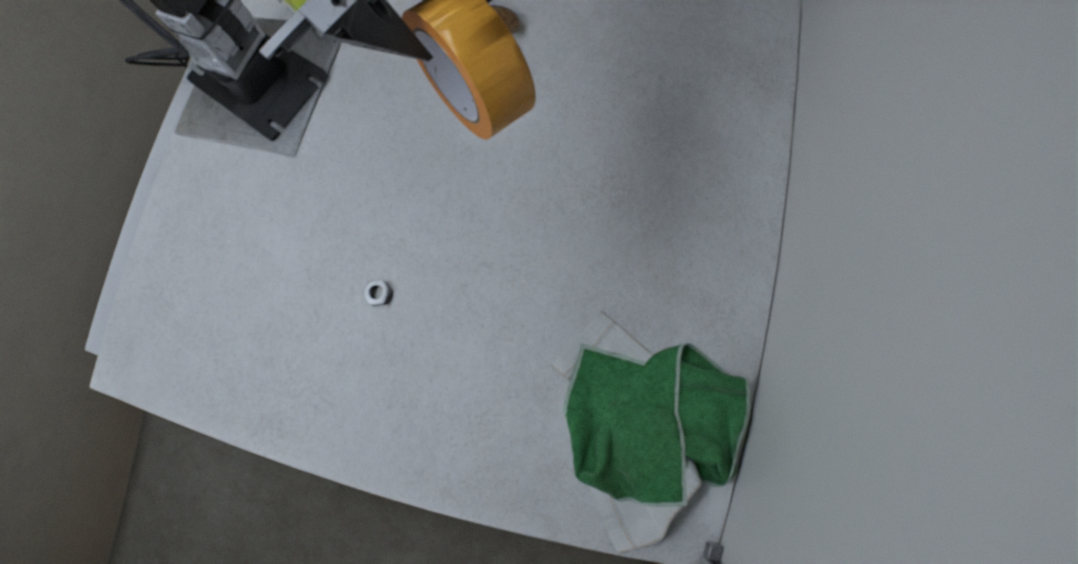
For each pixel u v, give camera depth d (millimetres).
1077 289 236
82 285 1171
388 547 1430
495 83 325
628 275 665
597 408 630
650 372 628
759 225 674
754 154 692
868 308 431
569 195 684
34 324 1051
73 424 1214
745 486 587
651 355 642
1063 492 220
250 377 649
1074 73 263
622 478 611
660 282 663
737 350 646
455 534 1436
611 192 684
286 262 675
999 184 300
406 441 633
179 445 1485
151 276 675
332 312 662
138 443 1486
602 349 646
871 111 486
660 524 581
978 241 310
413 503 619
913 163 401
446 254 673
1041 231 263
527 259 670
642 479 594
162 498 1455
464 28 310
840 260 501
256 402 643
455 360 650
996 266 290
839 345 467
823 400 470
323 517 1446
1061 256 248
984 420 273
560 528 612
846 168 523
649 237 673
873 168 467
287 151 689
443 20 310
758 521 526
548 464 626
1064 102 265
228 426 638
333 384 646
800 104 685
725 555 578
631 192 684
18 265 986
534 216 680
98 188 1157
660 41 724
